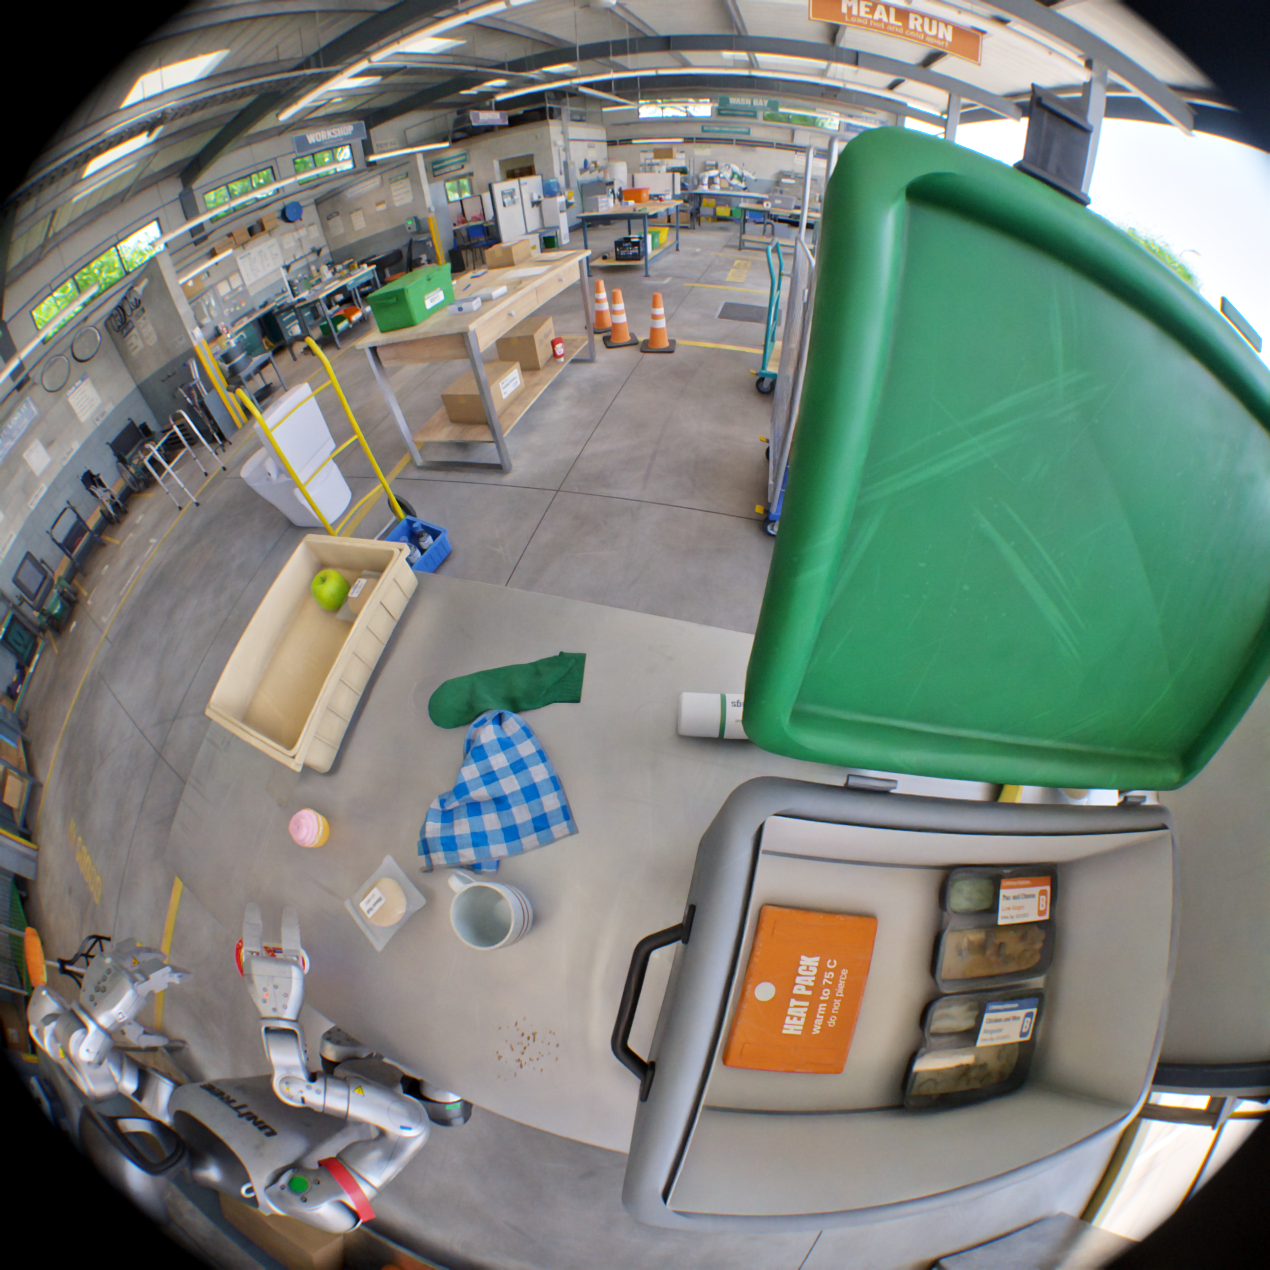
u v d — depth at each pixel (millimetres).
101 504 2570
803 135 5692
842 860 491
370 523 2160
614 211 3918
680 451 2345
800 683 299
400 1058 362
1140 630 221
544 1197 600
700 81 4934
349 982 416
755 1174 188
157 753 1387
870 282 150
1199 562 172
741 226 5150
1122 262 88
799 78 2498
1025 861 412
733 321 3490
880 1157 188
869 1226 419
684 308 3699
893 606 274
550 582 1879
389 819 558
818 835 361
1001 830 295
